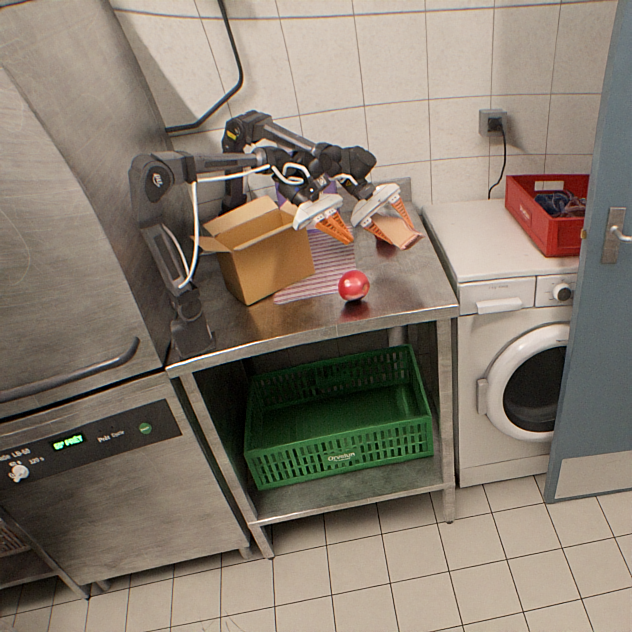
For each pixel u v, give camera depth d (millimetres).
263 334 1149
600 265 1190
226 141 1108
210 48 1106
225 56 1121
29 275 836
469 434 1768
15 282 839
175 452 1330
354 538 1888
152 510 1475
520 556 1840
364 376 1915
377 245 1384
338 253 1361
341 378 1899
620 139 923
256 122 1054
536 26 1207
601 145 931
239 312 1215
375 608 1739
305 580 1797
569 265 1323
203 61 1120
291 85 1196
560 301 1383
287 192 1004
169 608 1738
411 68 1228
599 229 1105
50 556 1513
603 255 1161
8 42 686
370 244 1390
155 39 1082
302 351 1981
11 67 673
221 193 1383
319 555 1851
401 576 1803
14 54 688
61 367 1004
